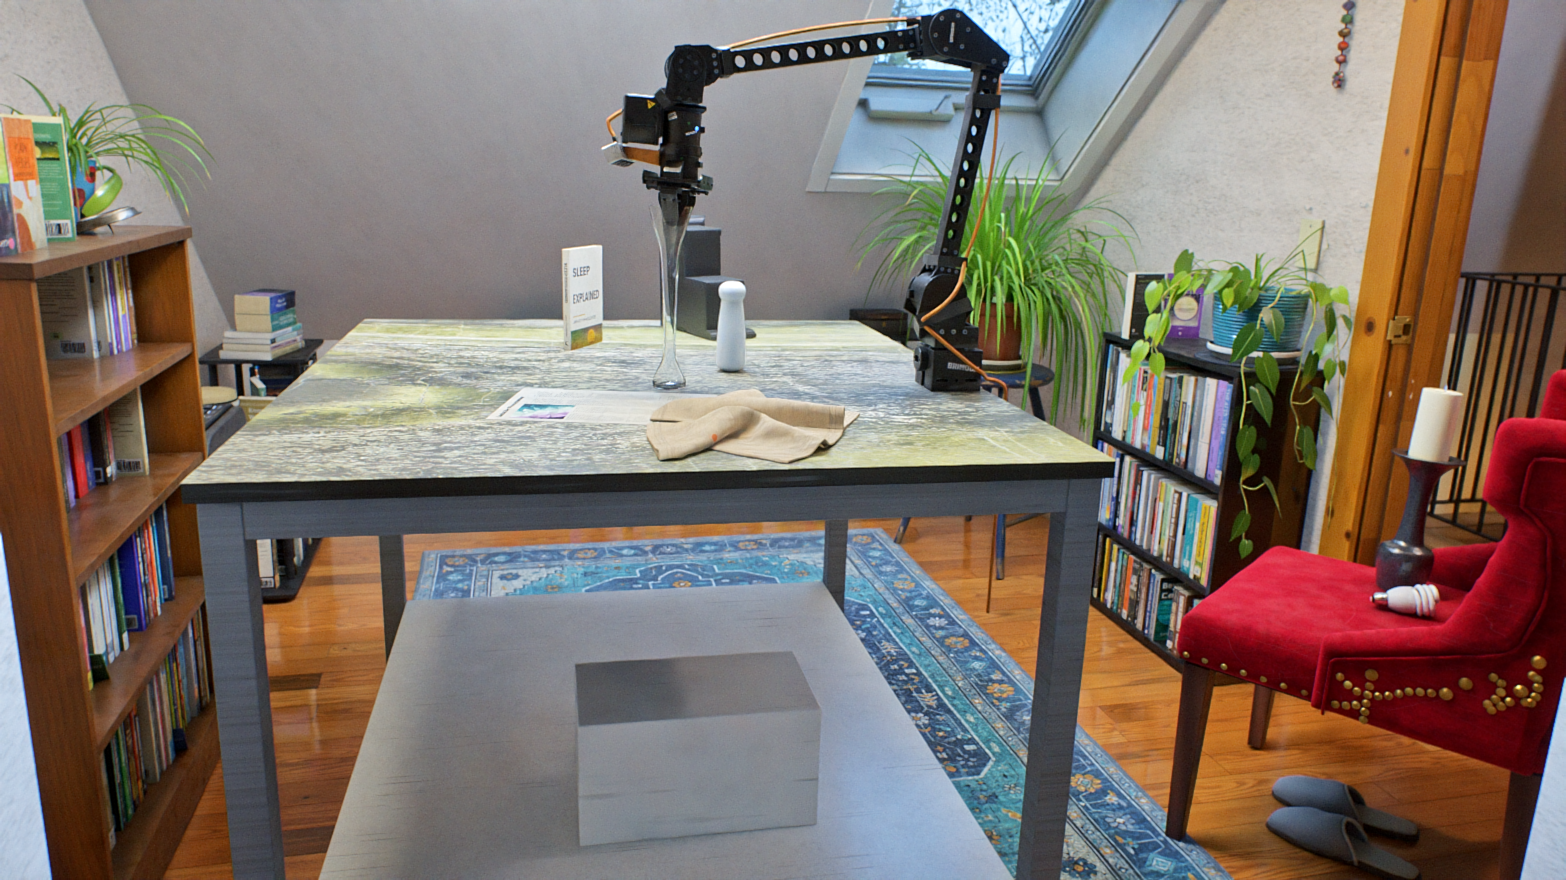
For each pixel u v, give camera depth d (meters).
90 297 1.920
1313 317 2.663
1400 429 2.480
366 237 3.411
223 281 3.518
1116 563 3.063
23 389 1.425
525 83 2.914
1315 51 2.631
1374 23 2.452
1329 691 1.792
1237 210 2.927
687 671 1.748
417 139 3.051
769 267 3.850
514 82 2.906
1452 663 1.664
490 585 3.182
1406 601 1.941
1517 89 3.489
